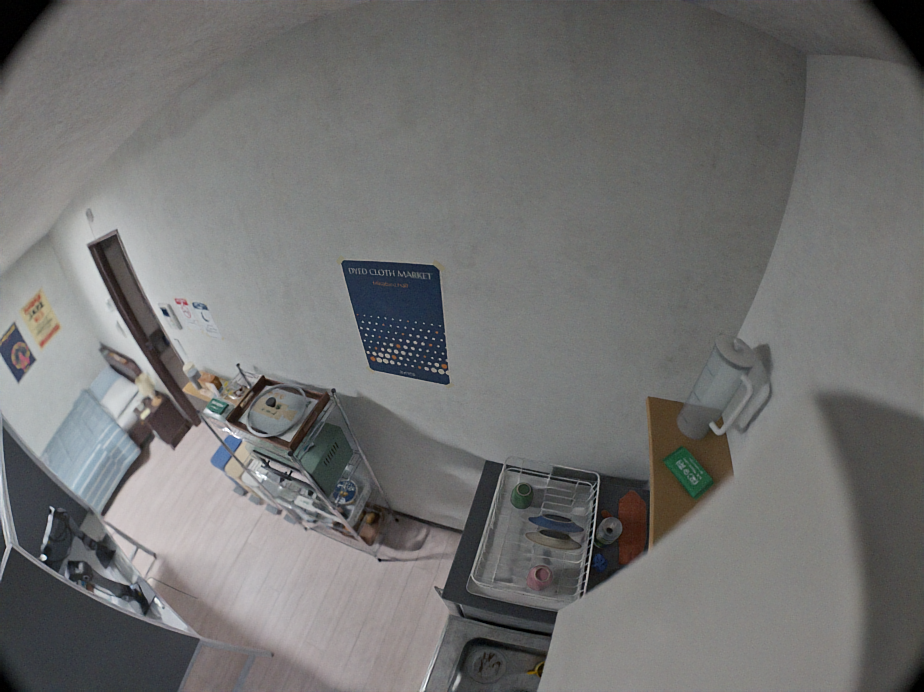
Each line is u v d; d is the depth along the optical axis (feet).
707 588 0.402
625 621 0.680
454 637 3.026
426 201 2.255
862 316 0.771
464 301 2.767
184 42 0.844
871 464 0.184
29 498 2.328
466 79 1.582
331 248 2.768
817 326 1.142
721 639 0.296
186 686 3.357
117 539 5.596
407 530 6.687
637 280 2.169
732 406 2.065
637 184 1.733
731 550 0.380
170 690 1.964
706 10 0.757
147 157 2.411
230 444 6.802
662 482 1.880
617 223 1.954
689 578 0.475
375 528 5.962
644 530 2.921
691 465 1.890
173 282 3.907
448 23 1.324
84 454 5.857
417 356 3.374
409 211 2.344
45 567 0.998
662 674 0.392
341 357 3.771
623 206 1.863
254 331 4.002
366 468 5.722
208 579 5.459
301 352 3.961
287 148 2.166
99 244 4.545
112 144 2.020
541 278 2.417
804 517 0.241
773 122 1.054
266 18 1.061
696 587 0.438
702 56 1.004
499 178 2.000
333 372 4.025
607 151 1.661
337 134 2.020
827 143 0.773
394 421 4.339
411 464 5.042
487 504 3.320
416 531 6.669
